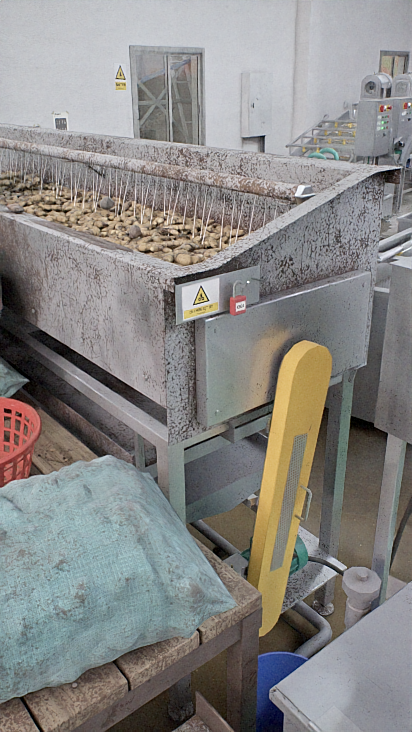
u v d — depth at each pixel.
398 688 1.097
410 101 7.469
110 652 1.087
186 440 1.565
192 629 1.108
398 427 1.469
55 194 2.490
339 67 11.212
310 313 1.596
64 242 1.642
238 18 8.832
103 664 1.158
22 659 1.009
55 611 1.021
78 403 2.291
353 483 3.017
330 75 11.048
